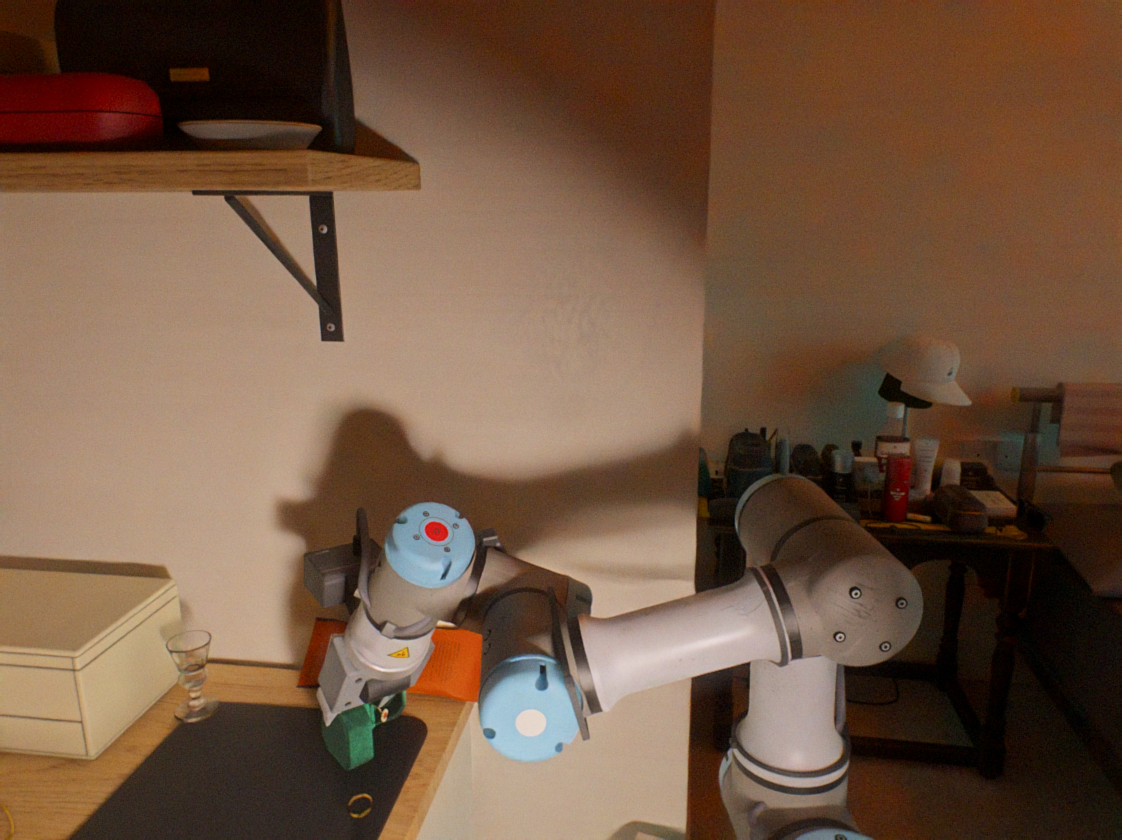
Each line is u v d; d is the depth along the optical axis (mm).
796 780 640
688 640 524
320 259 826
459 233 801
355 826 695
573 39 741
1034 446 2135
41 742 788
